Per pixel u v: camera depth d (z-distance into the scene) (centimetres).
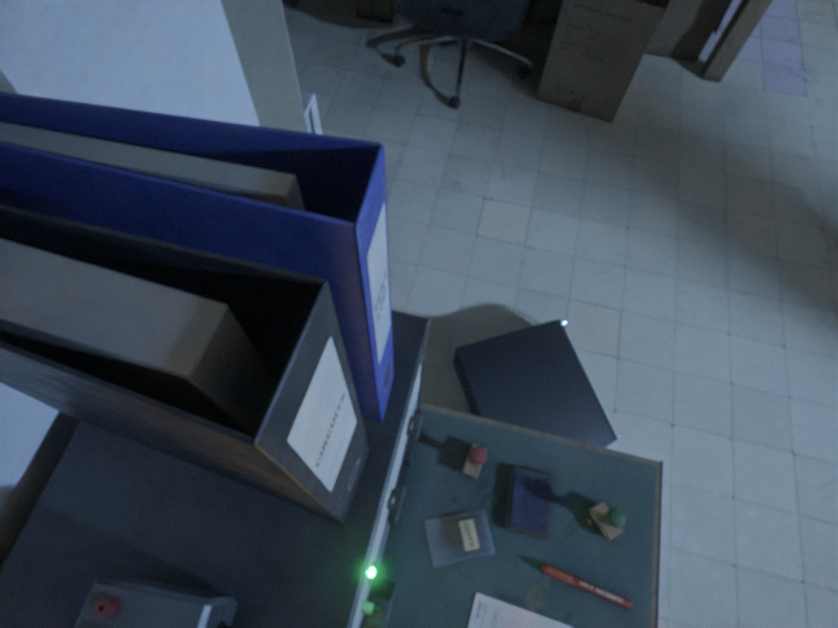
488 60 260.1
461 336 192.7
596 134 239.2
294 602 43.9
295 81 89.3
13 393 45.7
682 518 166.0
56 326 21.4
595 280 204.5
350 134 236.2
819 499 169.4
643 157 233.5
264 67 77.3
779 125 244.0
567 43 219.4
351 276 26.3
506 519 83.3
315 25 269.4
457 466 87.6
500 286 202.5
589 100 237.4
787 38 272.0
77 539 45.7
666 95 251.4
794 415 181.8
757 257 210.8
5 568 44.6
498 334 193.3
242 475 35.9
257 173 25.2
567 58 225.0
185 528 46.3
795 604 155.8
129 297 22.0
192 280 24.2
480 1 199.3
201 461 38.7
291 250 25.6
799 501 169.0
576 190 224.4
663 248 211.9
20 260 22.7
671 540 163.0
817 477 172.5
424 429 90.3
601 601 79.2
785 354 192.0
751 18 226.9
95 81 46.8
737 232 216.1
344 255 24.7
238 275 22.5
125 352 20.9
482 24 208.5
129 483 47.9
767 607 155.3
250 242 25.9
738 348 192.7
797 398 184.5
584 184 225.9
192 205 24.3
